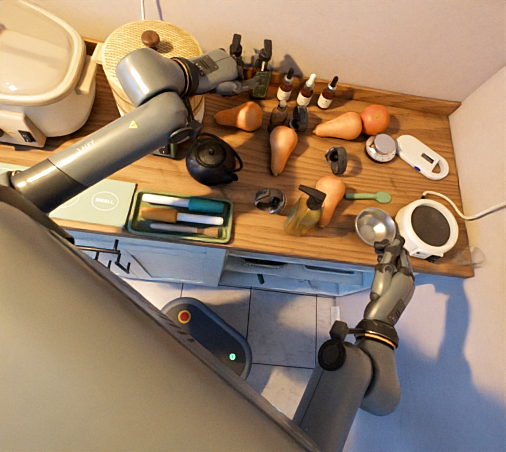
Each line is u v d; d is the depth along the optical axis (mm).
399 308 502
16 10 676
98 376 108
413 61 771
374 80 833
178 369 122
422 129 887
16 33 715
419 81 824
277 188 767
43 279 121
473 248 771
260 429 122
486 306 721
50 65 702
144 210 674
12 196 185
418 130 884
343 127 791
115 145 442
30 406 103
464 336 768
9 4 673
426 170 823
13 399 103
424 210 749
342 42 739
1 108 623
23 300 114
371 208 731
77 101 670
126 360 114
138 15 723
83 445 101
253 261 1205
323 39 736
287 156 762
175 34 634
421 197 787
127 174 729
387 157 812
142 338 124
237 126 786
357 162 821
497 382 693
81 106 690
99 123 765
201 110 727
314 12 679
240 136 803
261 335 1468
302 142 821
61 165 434
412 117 897
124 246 868
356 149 835
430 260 725
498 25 704
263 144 804
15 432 101
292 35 733
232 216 727
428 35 712
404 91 859
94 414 104
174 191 730
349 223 759
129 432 103
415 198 806
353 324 1347
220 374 146
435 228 737
